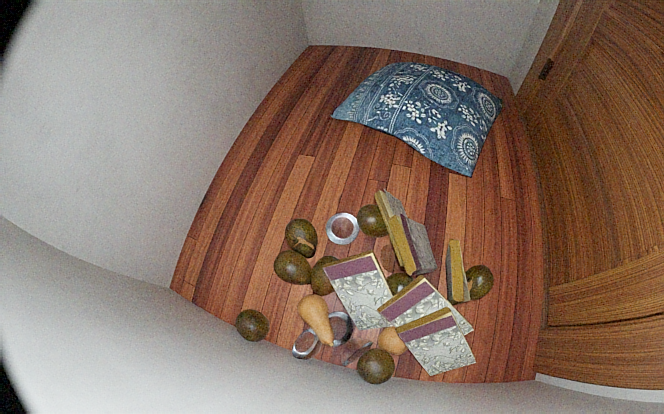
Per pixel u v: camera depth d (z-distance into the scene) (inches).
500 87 33.03
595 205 13.65
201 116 20.45
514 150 26.51
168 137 16.64
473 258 20.65
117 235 12.08
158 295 14.35
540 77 22.17
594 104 13.62
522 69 28.69
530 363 15.49
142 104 12.22
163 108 14.85
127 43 7.78
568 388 9.78
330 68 34.54
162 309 11.88
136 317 7.87
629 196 9.67
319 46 38.95
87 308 4.44
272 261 20.88
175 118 16.81
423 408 9.91
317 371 13.79
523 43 27.00
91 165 8.46
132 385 3.11
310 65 35.37
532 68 24.32
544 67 20.59
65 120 4.83
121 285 10.33
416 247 16.62
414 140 23.29
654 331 4.03
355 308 17.00
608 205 12.26
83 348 2.38
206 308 18.56
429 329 14.11
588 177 14.90
